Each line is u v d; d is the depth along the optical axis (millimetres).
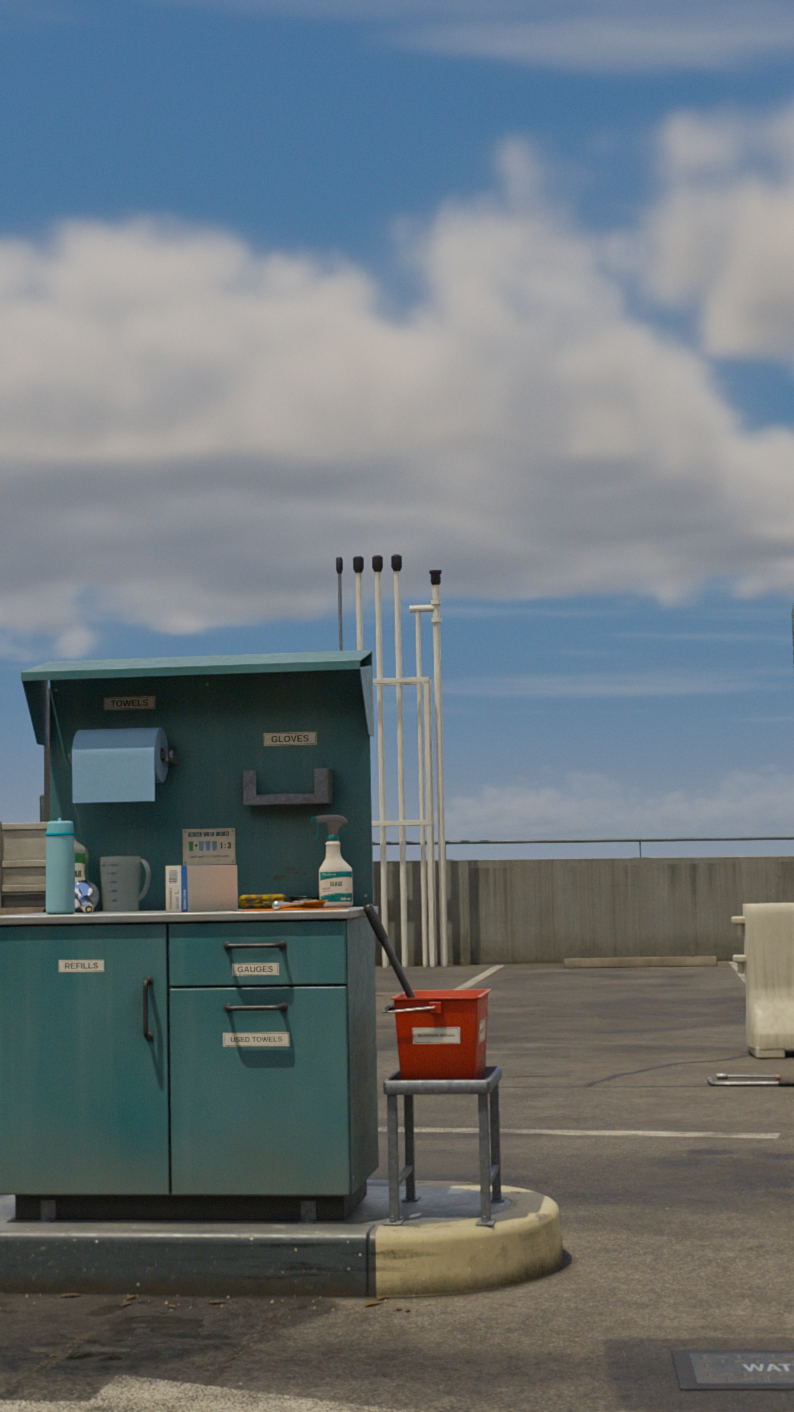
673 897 21657
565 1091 8996
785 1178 6337
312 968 4872
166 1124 4890
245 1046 4879
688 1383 3818
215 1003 4899
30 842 12683
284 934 4889
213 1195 4929
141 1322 4448
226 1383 3903
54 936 4970
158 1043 4910
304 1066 4854
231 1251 4740
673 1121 7839
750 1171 6500
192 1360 4086
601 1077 9576
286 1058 4862
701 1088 9001
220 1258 4742
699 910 21605
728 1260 5027
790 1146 7064
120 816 5460
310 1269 4706
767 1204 5854
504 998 15812
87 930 4960
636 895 21714
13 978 4976
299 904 5053
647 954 21643
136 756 5293
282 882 5381
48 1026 4953
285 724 5417
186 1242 4758
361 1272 4690
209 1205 4928
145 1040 4915
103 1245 4786
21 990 4970
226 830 5413
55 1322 4476
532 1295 4660
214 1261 4743
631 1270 4927
